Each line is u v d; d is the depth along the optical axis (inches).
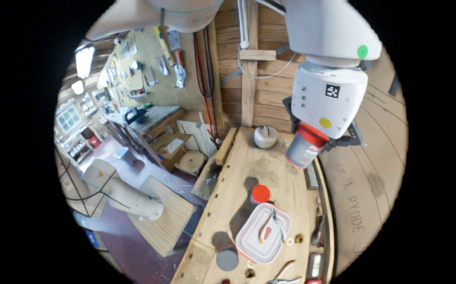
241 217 13.12
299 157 7.45
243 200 15.44
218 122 37.22
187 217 15.05
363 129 8.57
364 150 8.00
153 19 2.07
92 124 68.60
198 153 57.50
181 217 14.82
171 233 12.03
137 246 18.31
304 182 16.55
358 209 5.86
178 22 2.70
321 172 19.05
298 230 10.00
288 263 6.20
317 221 11.03
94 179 5.09
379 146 5.28
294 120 7.09
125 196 8.81
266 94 28.59
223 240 10.32
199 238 10.39
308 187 16.41
